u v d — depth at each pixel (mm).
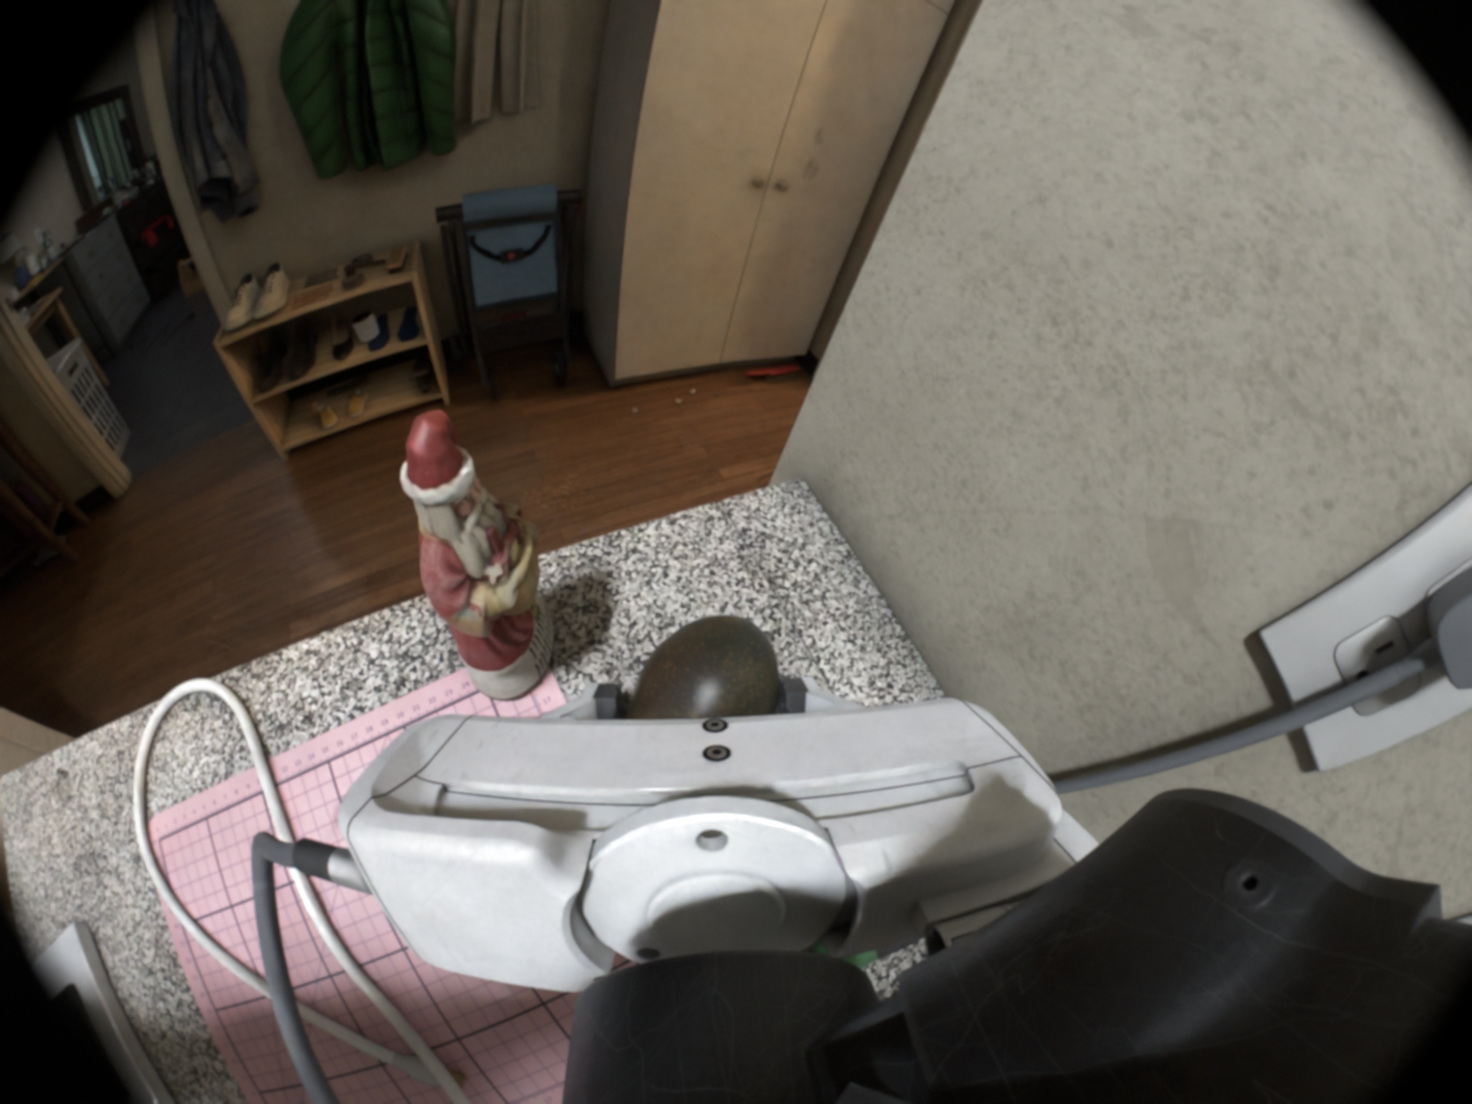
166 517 827
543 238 1164
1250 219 67
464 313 1326
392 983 115
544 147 1040
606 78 855
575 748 121
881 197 1285
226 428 1070
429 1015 113
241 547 919
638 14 610
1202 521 122
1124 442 141
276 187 604
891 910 83
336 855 73
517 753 115
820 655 265
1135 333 122
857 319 239
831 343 265
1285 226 58
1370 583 64
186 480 916
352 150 638
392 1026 102
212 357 1192
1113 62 71
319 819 141
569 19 686
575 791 104
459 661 208
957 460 218
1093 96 86
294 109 420
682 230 1158
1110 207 107
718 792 109
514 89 793
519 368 1582
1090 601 174
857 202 1306
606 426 1530
